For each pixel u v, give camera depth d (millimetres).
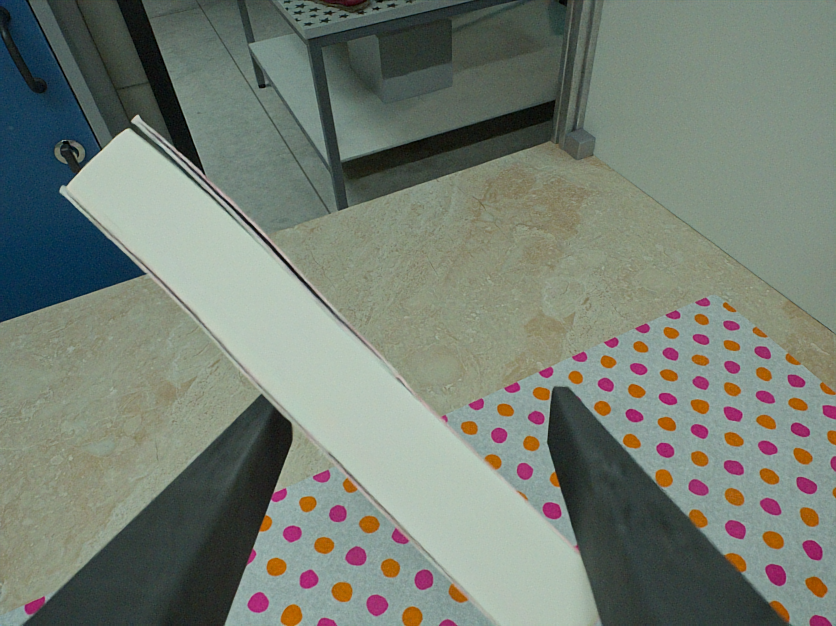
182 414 727
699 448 653
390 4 1816
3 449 706
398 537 602
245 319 123
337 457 115
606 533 90
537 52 2626
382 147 2148
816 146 692
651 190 969
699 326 774
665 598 74
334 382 119
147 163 132
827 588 547
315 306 122
